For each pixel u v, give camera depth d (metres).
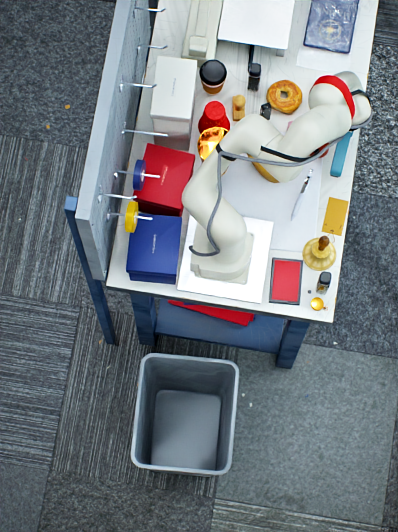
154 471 4.064
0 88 4.351
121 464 4.068
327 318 3.263
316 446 4.088
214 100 3.393
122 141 3.168
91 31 4.402
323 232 3.314
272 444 4.088
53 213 4.253
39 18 4.411
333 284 3.283
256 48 3.428
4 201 4.261
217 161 2.993
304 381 4.135
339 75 3.037
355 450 4.087
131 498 4.044
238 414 4.108
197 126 3.376
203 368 3.821
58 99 4.345
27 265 4.212
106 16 4.416
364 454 4.084
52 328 4.165
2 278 4.201
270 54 3.425
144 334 3.999
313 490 4.056
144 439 3.895
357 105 3.058
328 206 3.328
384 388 4.133
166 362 3.795
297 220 3.320
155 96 3.139
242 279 3.268
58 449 4.076
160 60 3.161
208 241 3.215
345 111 2.993
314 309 3.260
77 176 4.283
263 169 3.288
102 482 4.054
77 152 4.302
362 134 4.329
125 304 4.186
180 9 3.451
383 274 4.219
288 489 4.056
